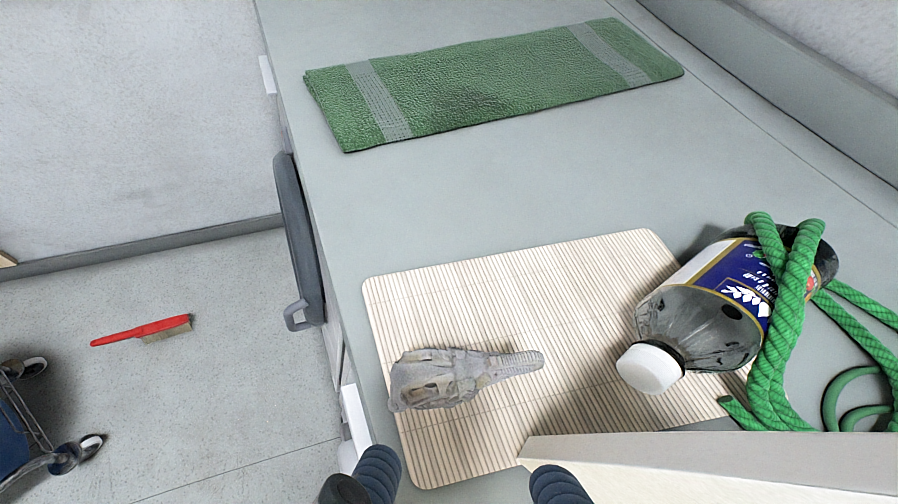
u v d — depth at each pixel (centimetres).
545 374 30.3
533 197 40.3
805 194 42.1
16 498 98.4
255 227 139.8
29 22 70.1
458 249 36.4
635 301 34.0
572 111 47.9
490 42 53.1
